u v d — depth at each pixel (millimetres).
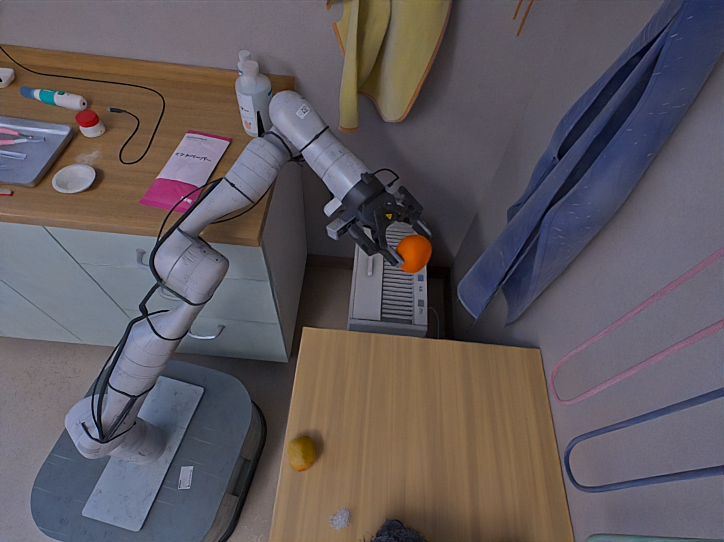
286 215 1105
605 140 638
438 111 1093
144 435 951
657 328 546
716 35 435
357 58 889
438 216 1452
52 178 847
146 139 928
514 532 677
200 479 1050
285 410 1441
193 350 1414
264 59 1005
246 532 1243
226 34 960
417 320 1094
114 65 1025
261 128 893
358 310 1097
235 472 1200
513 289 1014
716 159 481
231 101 1021
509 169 1144
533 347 894
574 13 860
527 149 1033
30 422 1365
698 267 425
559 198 761
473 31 914
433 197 1372
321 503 680
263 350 1365
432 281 1773
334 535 657
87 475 1038
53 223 805
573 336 743
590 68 776
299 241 1422
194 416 1131
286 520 663
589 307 702
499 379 816
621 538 497
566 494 717
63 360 1482
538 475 726
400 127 1145
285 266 1173
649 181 588
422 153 1217
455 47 947
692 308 494
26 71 1027
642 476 547
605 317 657
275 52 988
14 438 1336
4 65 1033
